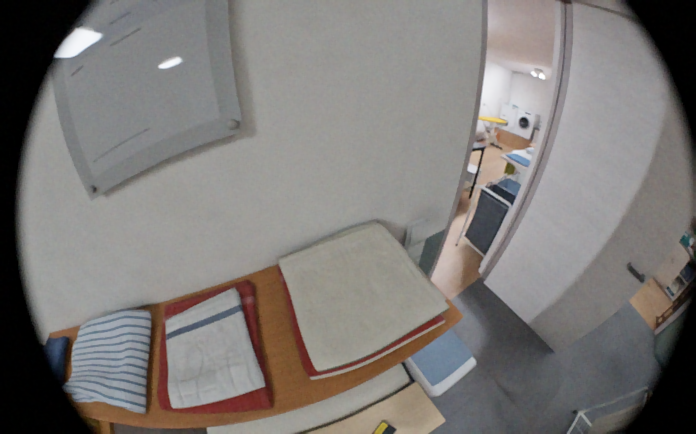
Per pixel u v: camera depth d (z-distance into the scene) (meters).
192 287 0.289
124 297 0.208
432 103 0.320
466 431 0.710
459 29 0.245
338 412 0.386
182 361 0.179
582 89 0.502
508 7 0.855
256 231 0.302
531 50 1.758
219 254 0.288
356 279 0.296
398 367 0.480
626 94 0.267
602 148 0.522
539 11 0.668
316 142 0.272
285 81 0.205
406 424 0.347
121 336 0.154
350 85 0.244
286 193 0.293
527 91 4.280
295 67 0.199
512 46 1.955
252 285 0.316
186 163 0.195
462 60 0.289
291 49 0.183
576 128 0.634
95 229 0.137
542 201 0.990
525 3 0.664
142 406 0.092
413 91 0.290
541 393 0.736
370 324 0.240
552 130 0.806
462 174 0.484
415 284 0.286
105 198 0.137
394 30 0.215
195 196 0.223
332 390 0.192
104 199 0.136
